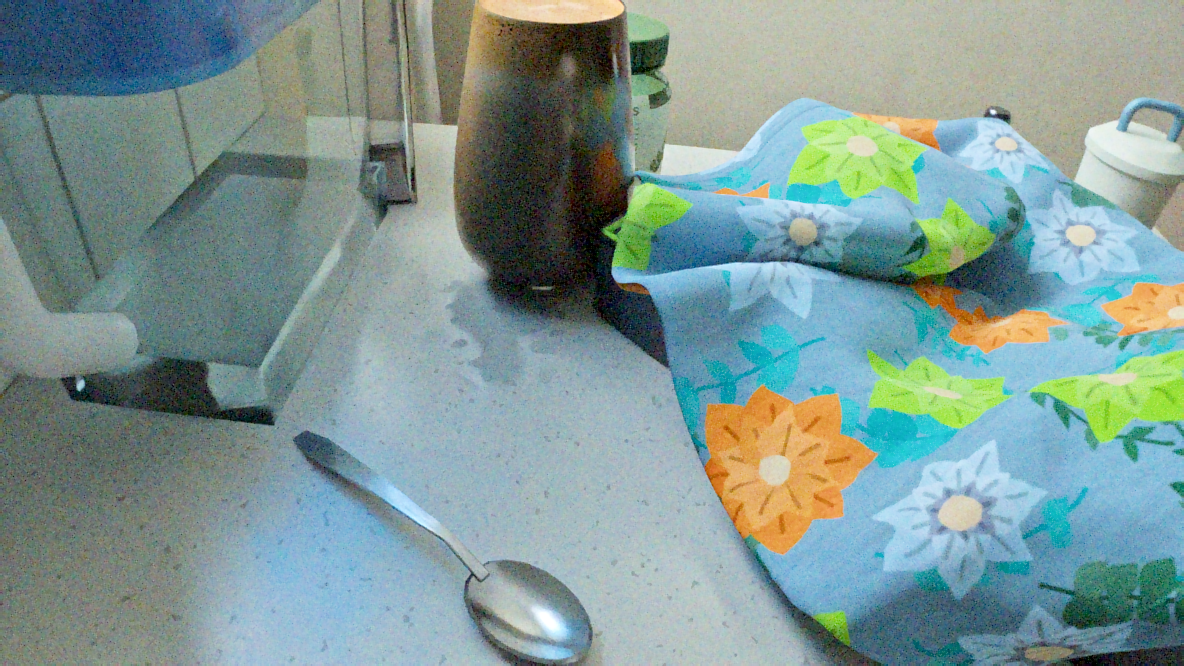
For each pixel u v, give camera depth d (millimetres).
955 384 262
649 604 231
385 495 242
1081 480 191
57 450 256
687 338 251
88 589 215
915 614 197
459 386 301
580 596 232
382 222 391
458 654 213
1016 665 209
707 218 268
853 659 220
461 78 961
